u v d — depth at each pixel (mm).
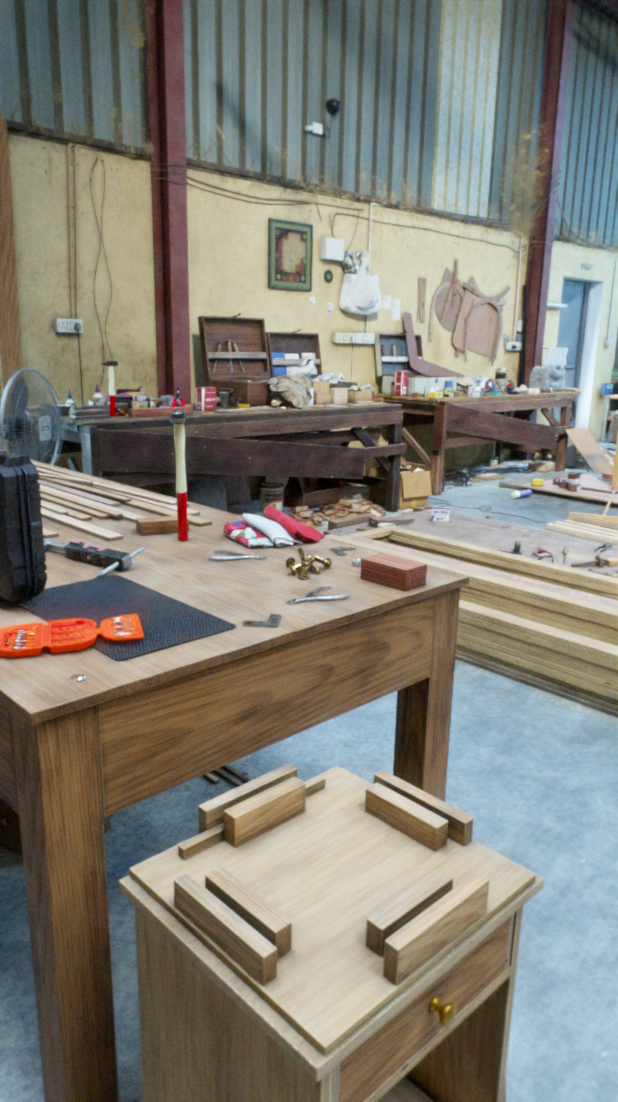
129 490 2473
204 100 5671
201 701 1247
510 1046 1481
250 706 1324
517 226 8451
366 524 5592
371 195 7025
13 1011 1537
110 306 5381
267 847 1136
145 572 1666
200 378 6007
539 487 7036
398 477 6145
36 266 4981
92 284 5261
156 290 5585
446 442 6773
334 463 5521
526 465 8784
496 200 8229
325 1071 815
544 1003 1580
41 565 1419
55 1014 1191
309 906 1018
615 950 1723
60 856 1122
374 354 7280
